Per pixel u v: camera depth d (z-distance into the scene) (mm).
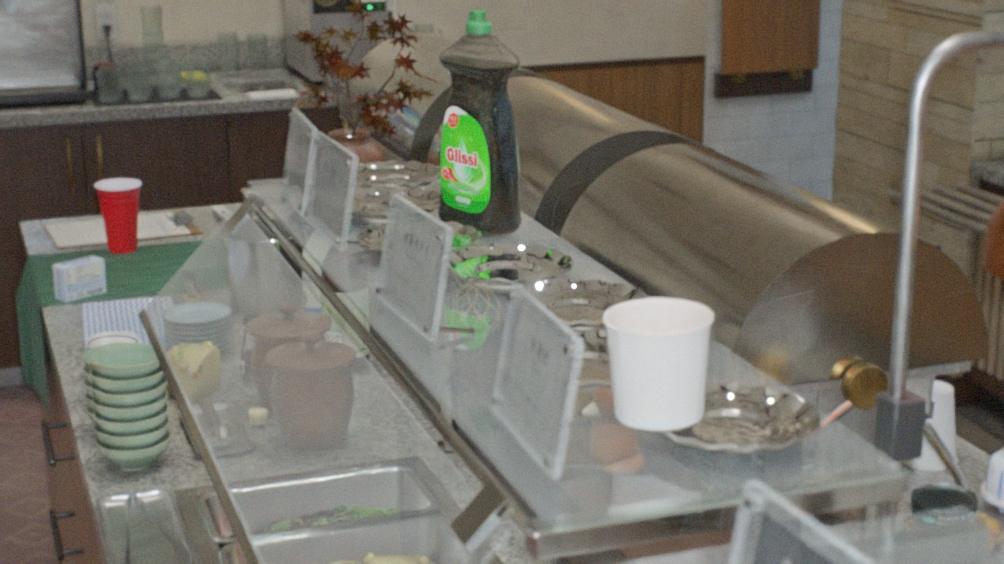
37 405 5015
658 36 6213
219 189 5156
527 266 1808
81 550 2812
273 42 5696
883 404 1460
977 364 4886
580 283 1707
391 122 3190
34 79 5069
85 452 2451
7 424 4862
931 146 4911
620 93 6223
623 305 1340
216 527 2183
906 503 2260
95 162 5001
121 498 2267
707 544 1912
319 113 5199
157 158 5063
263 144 5165
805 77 6425
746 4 6214
